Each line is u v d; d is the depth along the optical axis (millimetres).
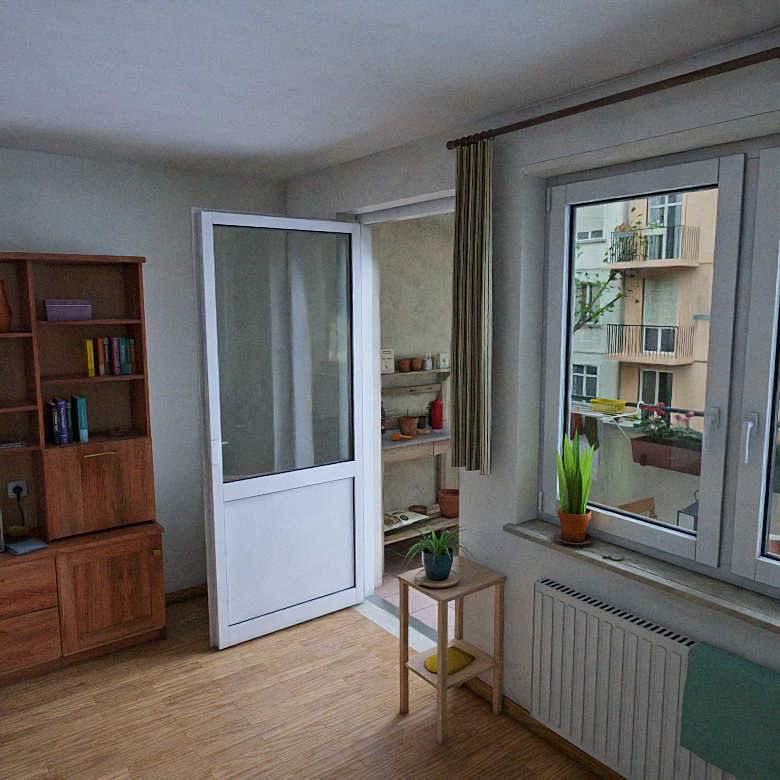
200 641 3434
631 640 2174
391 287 4585
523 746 2616
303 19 1713
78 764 2524
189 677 3105
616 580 2332
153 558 3351
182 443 3805
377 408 3913
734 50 1857
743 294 2026
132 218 3511
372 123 2721
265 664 3214
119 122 2691
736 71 1858
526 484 2722
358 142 3047
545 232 2619
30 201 3218
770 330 1955
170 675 3123
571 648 2382
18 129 2794
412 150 3033
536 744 2628
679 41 1869
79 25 1745
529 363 2654
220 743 2641
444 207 3082
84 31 1784
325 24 1745
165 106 2473
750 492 2041
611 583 2350
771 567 2009
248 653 3315
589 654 2319
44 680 3086
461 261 2644
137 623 3337
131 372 3395
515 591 2737
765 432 1992
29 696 2961
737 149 2005
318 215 3745
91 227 3395
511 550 2736
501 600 2752
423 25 1754
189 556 3903
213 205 3767
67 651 3147
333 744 2633
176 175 3625
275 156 3335
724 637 2031
